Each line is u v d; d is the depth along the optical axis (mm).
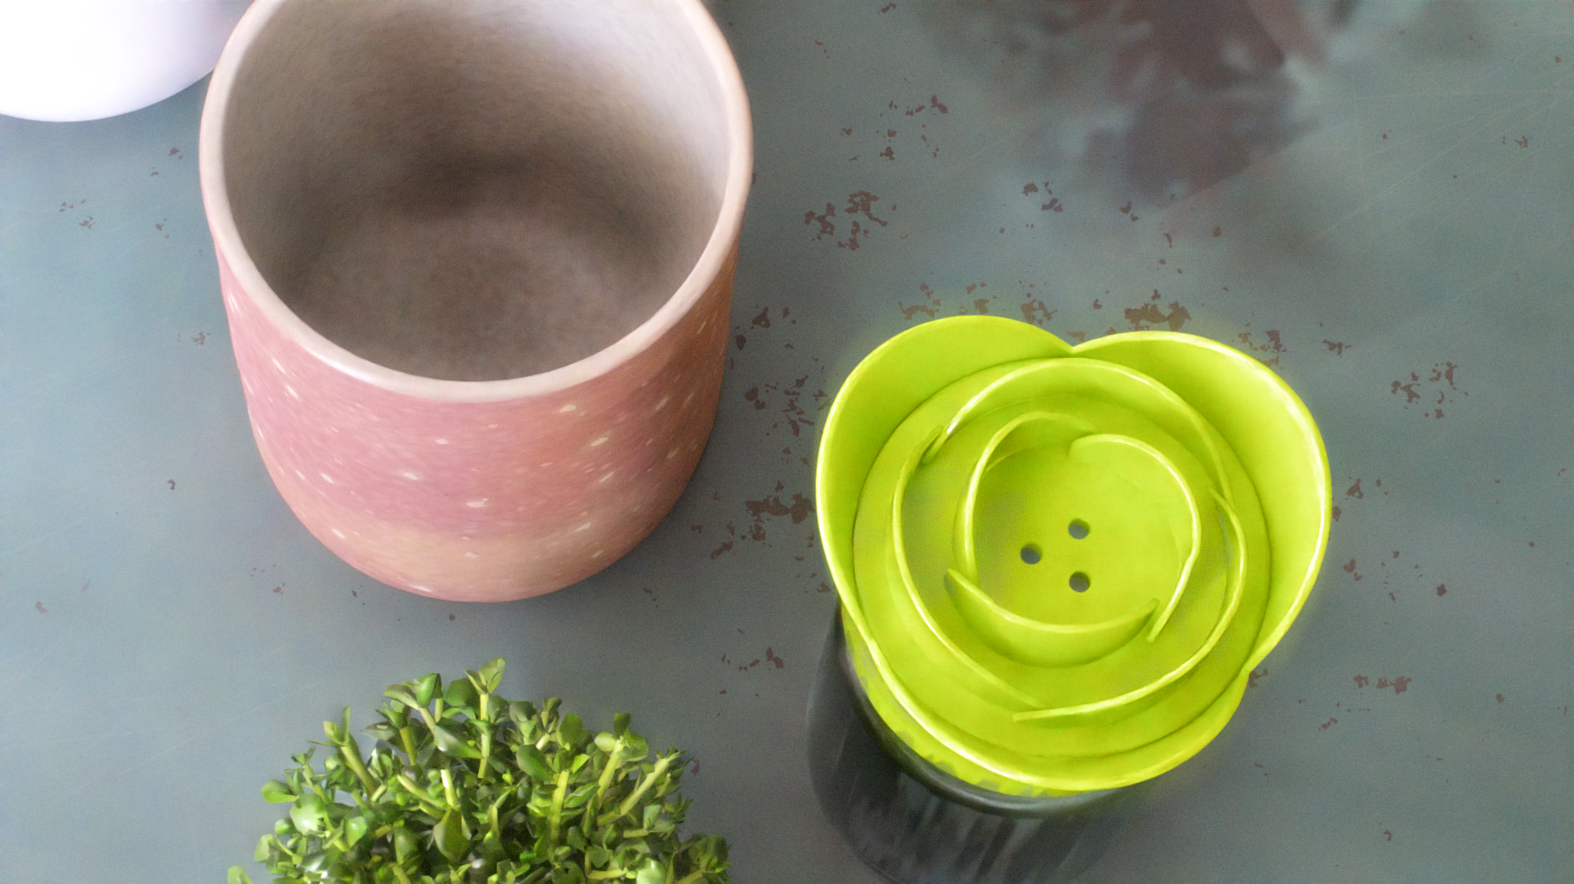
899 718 451
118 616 530
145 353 544
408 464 467
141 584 532
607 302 541
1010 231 562
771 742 531
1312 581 437
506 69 505
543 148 527
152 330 545
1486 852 534
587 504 491
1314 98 573
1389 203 568
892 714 452
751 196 560
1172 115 569
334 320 536
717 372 503
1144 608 432
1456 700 542
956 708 436
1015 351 450
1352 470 553
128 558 533
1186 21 575
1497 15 581
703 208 493
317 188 514
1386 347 560
